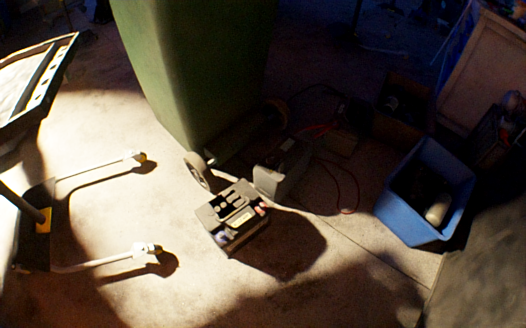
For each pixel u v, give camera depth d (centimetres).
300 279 78.9
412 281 78.2
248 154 119.3
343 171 117.4
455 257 71.1
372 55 215.4
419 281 78.0
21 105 30.7
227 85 90.9
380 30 272.7
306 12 284.6
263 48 95.1
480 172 97.9
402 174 111.7
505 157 75.9
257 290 74.3
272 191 93.9
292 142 103.4
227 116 105.0
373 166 121.2
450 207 88.7
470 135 125.4
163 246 80.6
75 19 259.4
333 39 230.3
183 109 79.1
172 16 52.0
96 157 104.2
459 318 43.8
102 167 94.8
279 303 71.6
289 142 103.2
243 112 115.0
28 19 300.0
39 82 37.1
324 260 85.0
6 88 34.6
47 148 100.7
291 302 72.2
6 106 30.4
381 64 204.6
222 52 76.7
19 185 78.7
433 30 324.9
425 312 62.7
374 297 74.1
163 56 60.4
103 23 233.8
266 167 92.9
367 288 76.9
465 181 94.0
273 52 196.8
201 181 101.4
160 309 62.6
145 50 68.2
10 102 31.4
